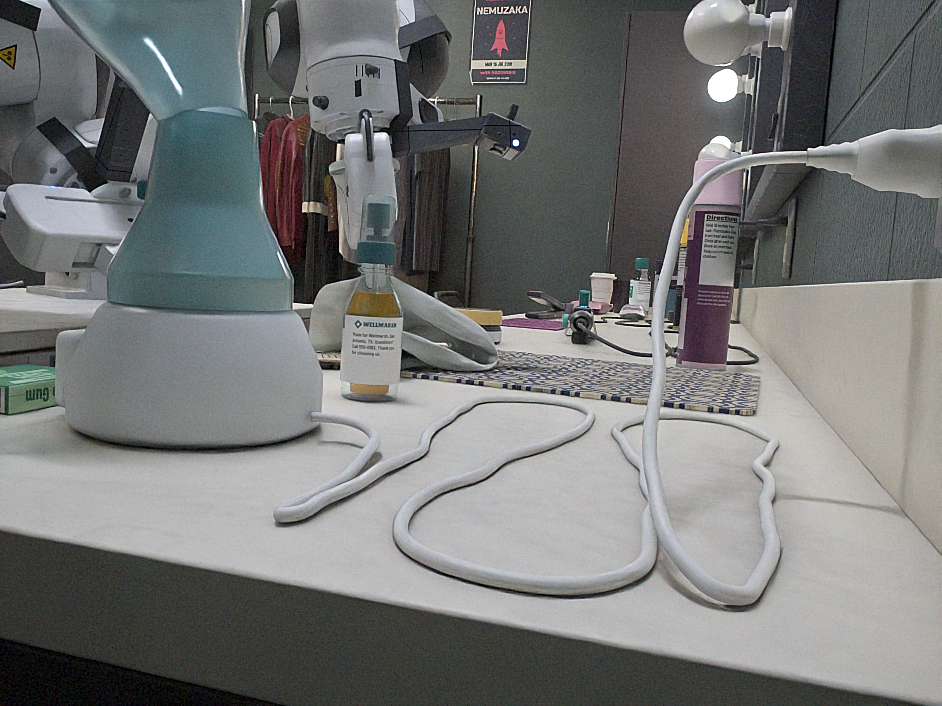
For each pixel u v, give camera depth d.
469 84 4.401
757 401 0.676
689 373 0.826
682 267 1.705
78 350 0.396
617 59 4.170
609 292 2.880
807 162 0.365
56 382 0.431
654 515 0.258
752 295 1.809
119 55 0.393
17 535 0.258
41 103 0.692
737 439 0.496
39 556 0.256
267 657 0.235
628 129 3.503
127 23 0.382
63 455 0.353
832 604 0.239
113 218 0.652
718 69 3.382
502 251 4.415
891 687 0.190
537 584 0.230
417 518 0.296
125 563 0.247
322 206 4.200
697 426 0.534
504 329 1.382
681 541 0.289
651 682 0.203
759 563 0.257
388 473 0.358
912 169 0.344
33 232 0.586
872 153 0.350
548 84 4.280
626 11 4.141
